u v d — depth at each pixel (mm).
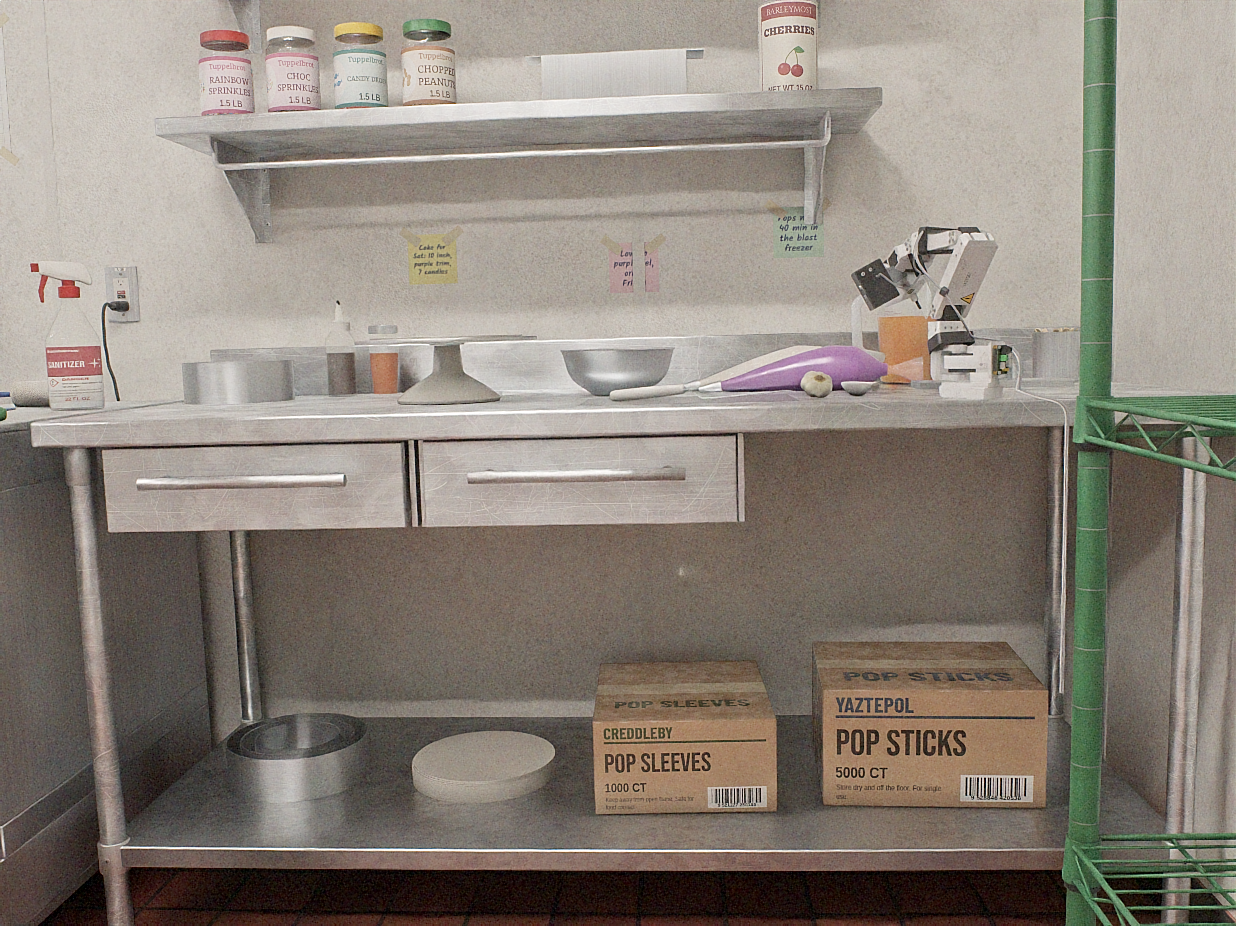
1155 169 1934
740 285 2292
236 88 2120
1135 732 2072
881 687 1864
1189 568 1639
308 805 1945
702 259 2290
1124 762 2127
